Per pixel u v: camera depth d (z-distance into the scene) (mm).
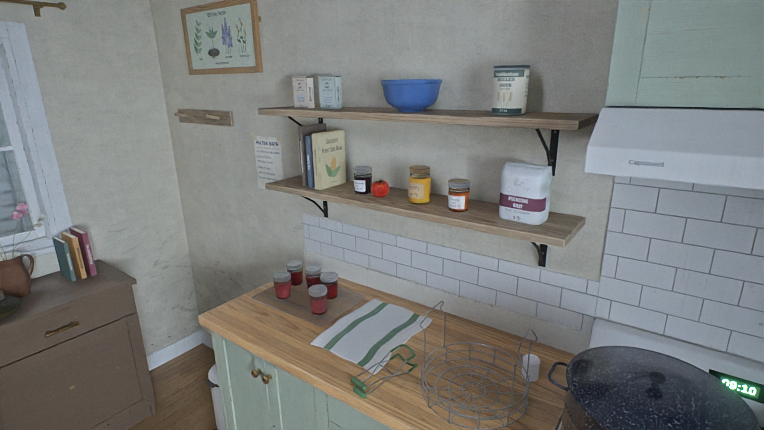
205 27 2265
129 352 2308
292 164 2139
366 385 1359
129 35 2470
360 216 1954
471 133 1539
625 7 919
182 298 3005
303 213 2180
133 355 2324
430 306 1819
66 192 2346
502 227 1290
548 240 1212
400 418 1225
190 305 3064
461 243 1675
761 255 1134
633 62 934
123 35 2445
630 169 864
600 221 1356
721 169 778
